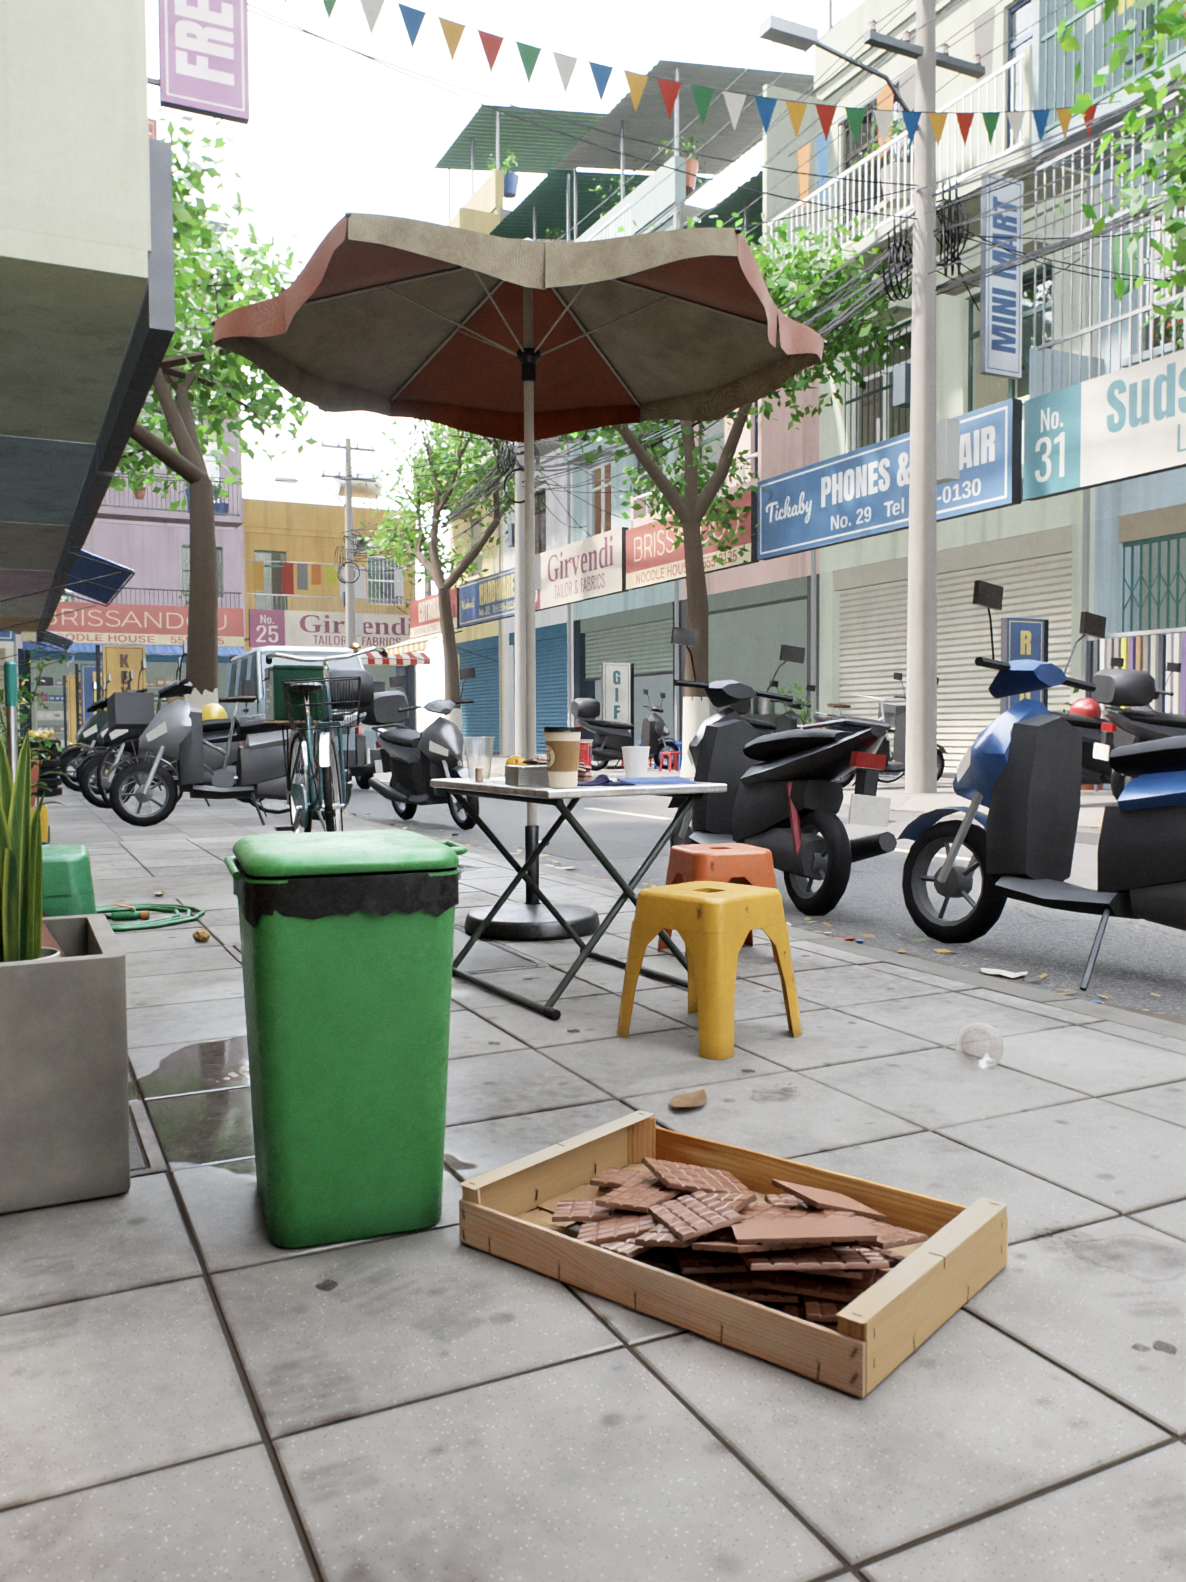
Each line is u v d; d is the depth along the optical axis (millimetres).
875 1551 1013
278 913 1552
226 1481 1108
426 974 1627
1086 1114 2138
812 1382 1272
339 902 1571
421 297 4107
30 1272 1537
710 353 4357
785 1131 2056
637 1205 1575
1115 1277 1509
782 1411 1219
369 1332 1380
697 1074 2399
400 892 1597
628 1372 1292
